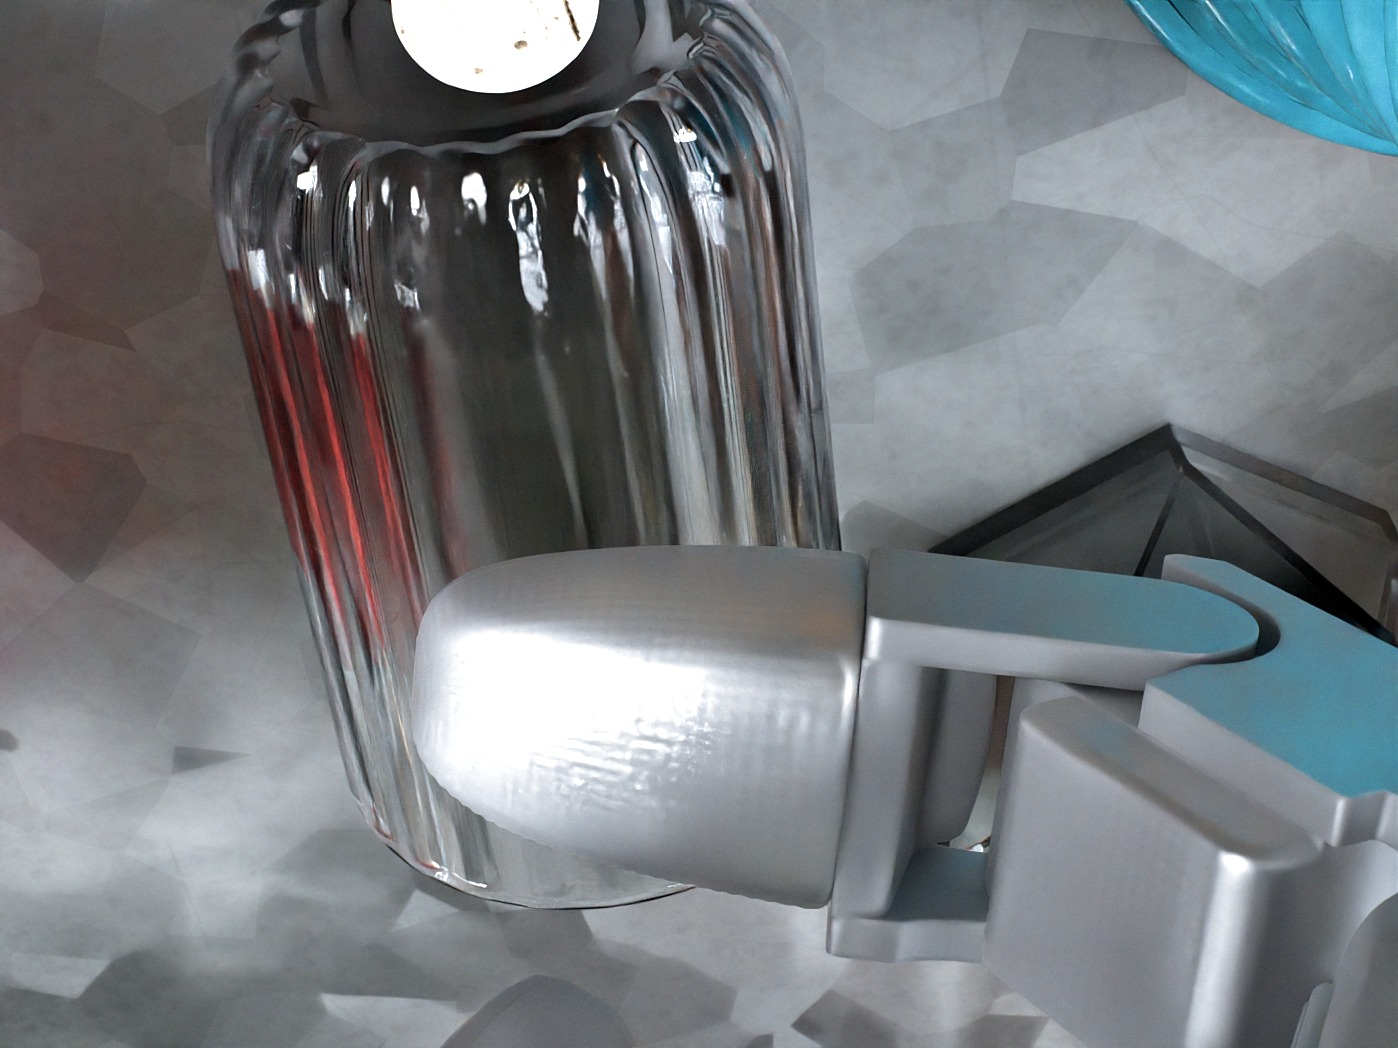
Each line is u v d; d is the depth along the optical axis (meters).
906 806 0.174
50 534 0.335
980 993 0.409
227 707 0.357
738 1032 0.411
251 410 0.325
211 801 0.368
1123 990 0.156
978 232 0.317
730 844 0.171
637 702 0.169
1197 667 0.163
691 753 0.169
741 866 0.172
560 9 0.182
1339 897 0.150
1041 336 0.328
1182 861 0.150
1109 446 0.340
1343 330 0.331
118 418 0.324
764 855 0.171
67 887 0.377
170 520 0.335
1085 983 0.159
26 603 0.342
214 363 0.320
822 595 0.172
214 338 0.317
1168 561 0.182
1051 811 0.160
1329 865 0.149
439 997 0.399
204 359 0.319
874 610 0.167
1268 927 0.147
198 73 0.294
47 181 0.301
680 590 0.173
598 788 0.172
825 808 0.169
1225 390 0.336
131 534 0.336
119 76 0.293
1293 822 0.150
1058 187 0.313
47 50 0.290
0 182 0.301
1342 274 0.325
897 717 0.169
